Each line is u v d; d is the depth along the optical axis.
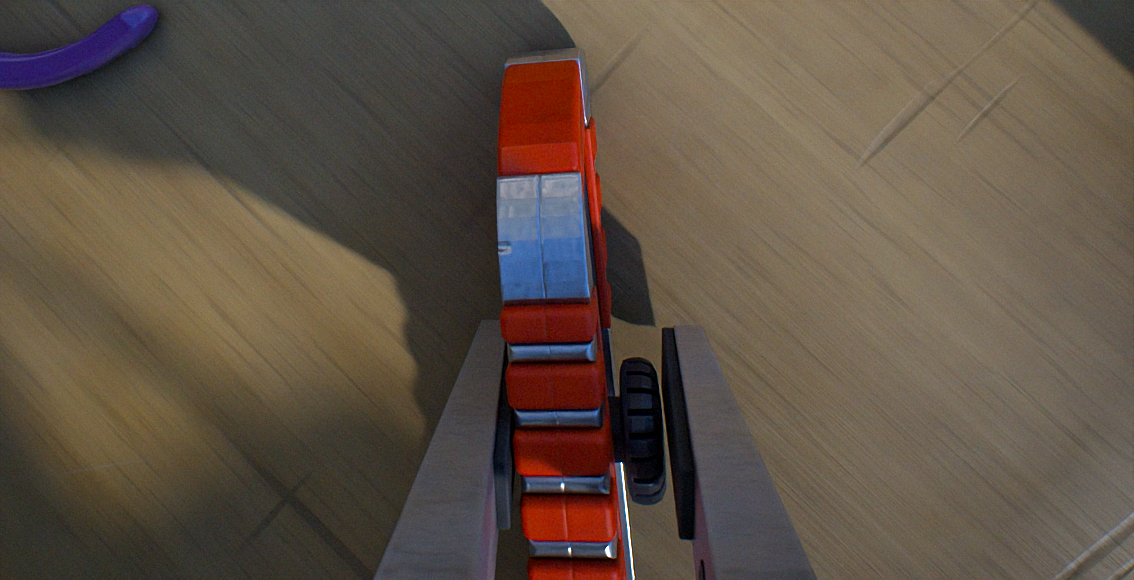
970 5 0.166
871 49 0.169
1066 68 0.163
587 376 0.139
